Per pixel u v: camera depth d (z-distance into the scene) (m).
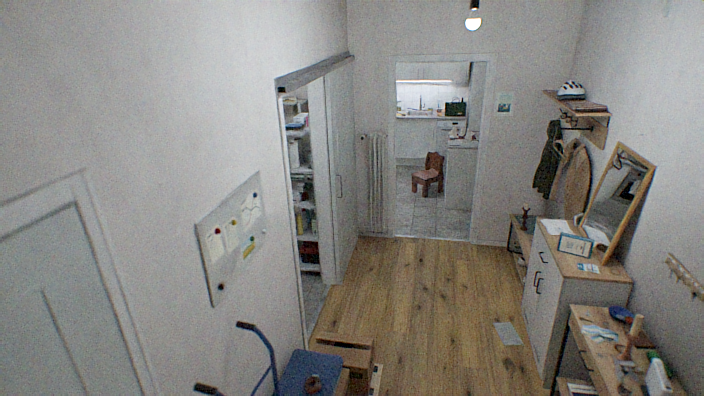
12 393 0.883
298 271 2.759
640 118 2.360
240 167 1.879
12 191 0.869
